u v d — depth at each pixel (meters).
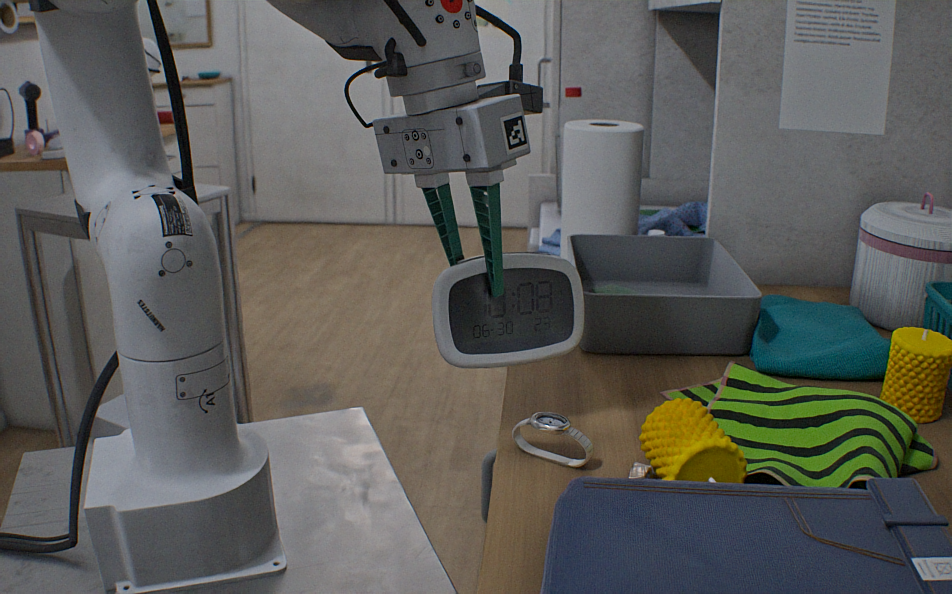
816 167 0.997
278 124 4.748
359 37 0.611
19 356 2.319
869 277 0.896
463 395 2.686
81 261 2.209
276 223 4.941
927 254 0.830
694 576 0.429
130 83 0.575
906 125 0.965
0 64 2.303
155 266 0.493
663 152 1.633
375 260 4.176
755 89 0.975
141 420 0.534
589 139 1.079
